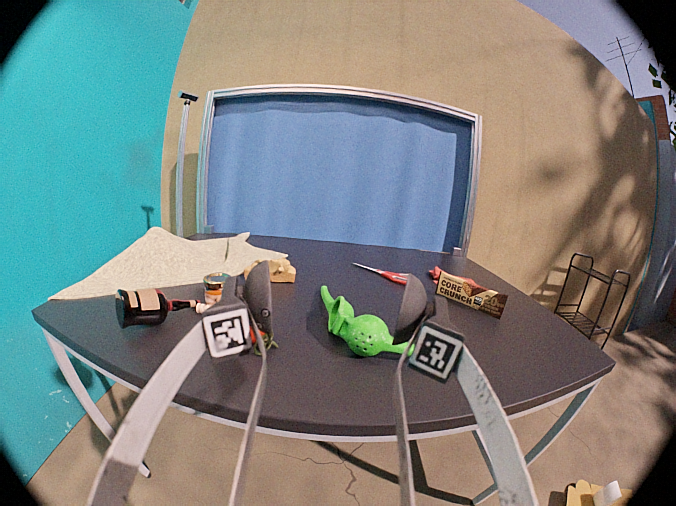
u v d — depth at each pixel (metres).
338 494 0.564
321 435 0.230
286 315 0.420
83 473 0.264
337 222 1.040
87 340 0.224
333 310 0.404
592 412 0.621
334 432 0.214
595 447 0.397
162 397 0.050
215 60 0.939
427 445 0.773
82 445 0.373
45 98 0.251
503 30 0.743
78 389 0.287
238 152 0.960
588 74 0.679
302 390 0.253
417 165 0.954
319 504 0.518
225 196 1.013
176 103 1.016
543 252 1.141
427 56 0.890
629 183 0.870
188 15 0.775
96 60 0.400
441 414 0.217
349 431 0.213
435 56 0.885
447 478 0.590
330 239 1.060
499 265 1.187
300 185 0.998
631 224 0.967
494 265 1.189
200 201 0.978
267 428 0.230
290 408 0.224
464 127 0.893
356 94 0.833
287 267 0.553
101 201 0.730
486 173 1.052
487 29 0.765
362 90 0.827
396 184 0.988
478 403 0.060
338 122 0.911
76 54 0.282
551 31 0.635
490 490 0.401
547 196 1.042
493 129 0.976
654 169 0.714
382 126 0.911
